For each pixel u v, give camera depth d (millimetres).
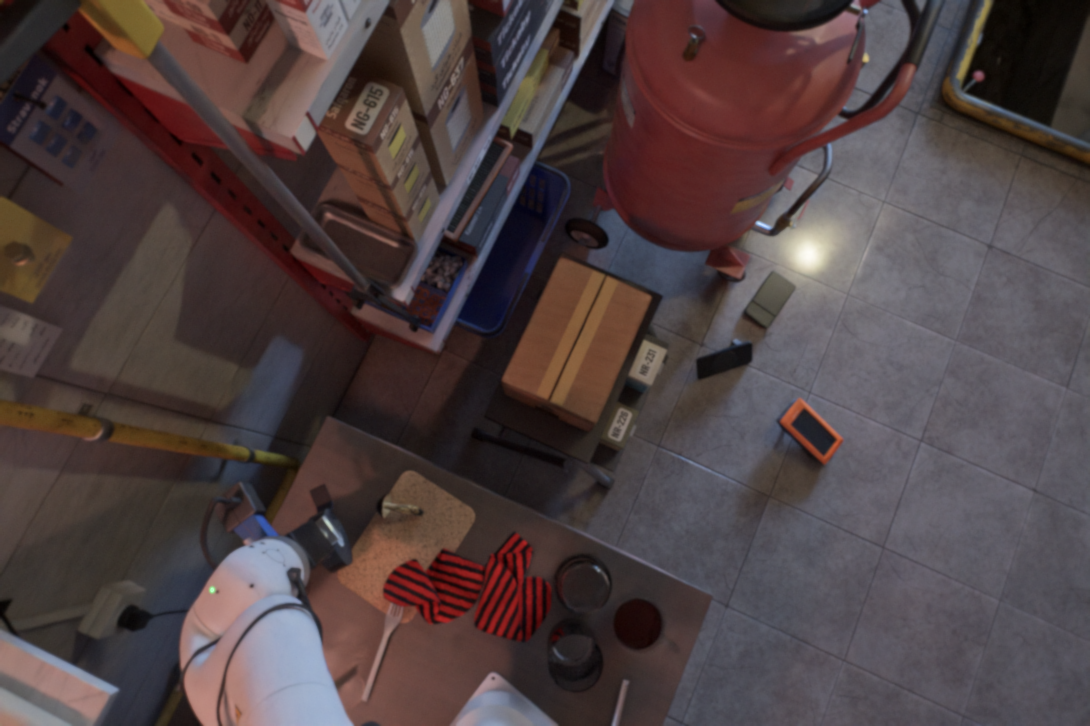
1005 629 1715
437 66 938
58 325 796
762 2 1028
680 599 1039
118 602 1102
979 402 1822
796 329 1853
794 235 1903
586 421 1239
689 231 1596
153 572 1249
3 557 872
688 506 1763
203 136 754
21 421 747
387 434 1789
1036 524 1764
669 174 1387
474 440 1789
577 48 1624
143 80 670
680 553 1741
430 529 1052
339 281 1224
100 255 811
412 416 1799
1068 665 1701
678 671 1020
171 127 775
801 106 1162
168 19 661
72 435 840
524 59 1239
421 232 1164
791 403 1761
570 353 1293
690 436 1797
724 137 1199
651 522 1755
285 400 1475
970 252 1900
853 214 1917
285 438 1561
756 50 1146
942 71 2002
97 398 912
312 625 666
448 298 1506
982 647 1706
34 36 411
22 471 840
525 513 1060
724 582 1729
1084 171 1948
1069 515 1769
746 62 1144
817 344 1846
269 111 647
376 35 832
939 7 1050
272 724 547
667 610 1036
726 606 1718
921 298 1873
